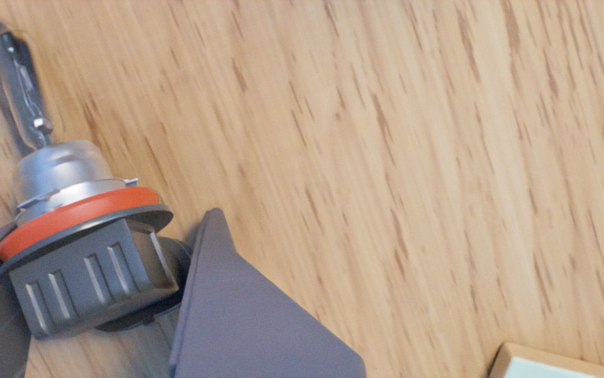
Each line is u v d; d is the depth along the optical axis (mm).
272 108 167
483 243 177
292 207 173
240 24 163
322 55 165
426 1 163
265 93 166
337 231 175
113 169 169
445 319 181
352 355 96
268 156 170
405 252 176
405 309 180
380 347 182
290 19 163
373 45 165
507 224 176
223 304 114
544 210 175
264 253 175
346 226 174
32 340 178
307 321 107
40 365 180
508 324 182
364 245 176
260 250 175
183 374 94
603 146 172
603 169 174
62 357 179
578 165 173
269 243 175
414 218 175
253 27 163
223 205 172
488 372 185
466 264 178
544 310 182
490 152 172
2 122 165
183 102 166
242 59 164
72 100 165
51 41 162
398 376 184
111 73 164
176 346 102
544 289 180
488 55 166
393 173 172
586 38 166
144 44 163
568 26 165
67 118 166
